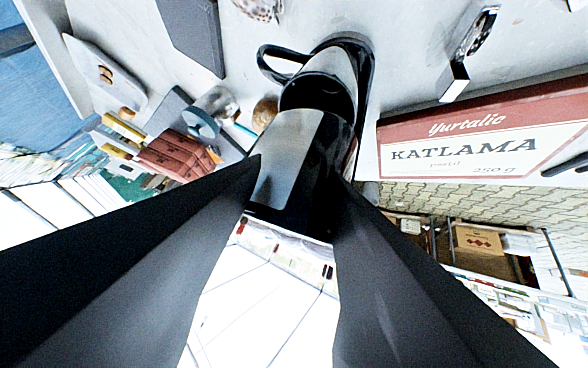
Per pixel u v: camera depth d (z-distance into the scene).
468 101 0.158
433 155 0.219
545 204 1.156
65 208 1.912
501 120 0.151
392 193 1.844
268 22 0.166
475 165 0.208
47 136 1.237
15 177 1.117
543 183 0.234
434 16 0.132
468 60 0.148
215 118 0.280
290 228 0.056
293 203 0.065
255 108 0.273
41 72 0.710
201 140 0.516
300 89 0.171
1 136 0.847
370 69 0.170
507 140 0.165
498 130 0.160
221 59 0.236
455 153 0.203
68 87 0.428
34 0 0.210
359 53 0.161
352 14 0.150
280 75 0.127
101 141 1.075
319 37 0.176
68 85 0.421
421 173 0.261
